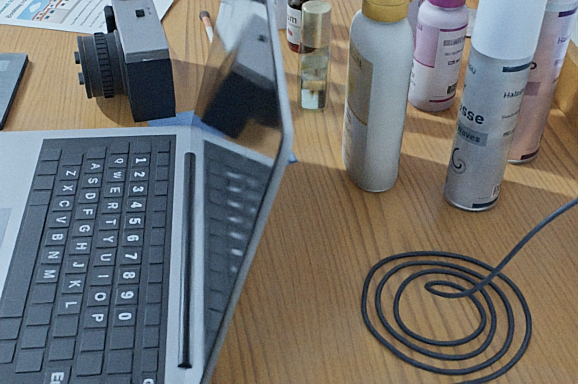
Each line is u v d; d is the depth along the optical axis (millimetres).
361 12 573
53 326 505
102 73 685
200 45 816
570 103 711
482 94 550
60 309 515
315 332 520
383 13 547
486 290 553
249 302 540
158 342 495
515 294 550
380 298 545
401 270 566
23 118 706
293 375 493
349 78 603
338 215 612
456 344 512
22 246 560
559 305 543
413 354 507
